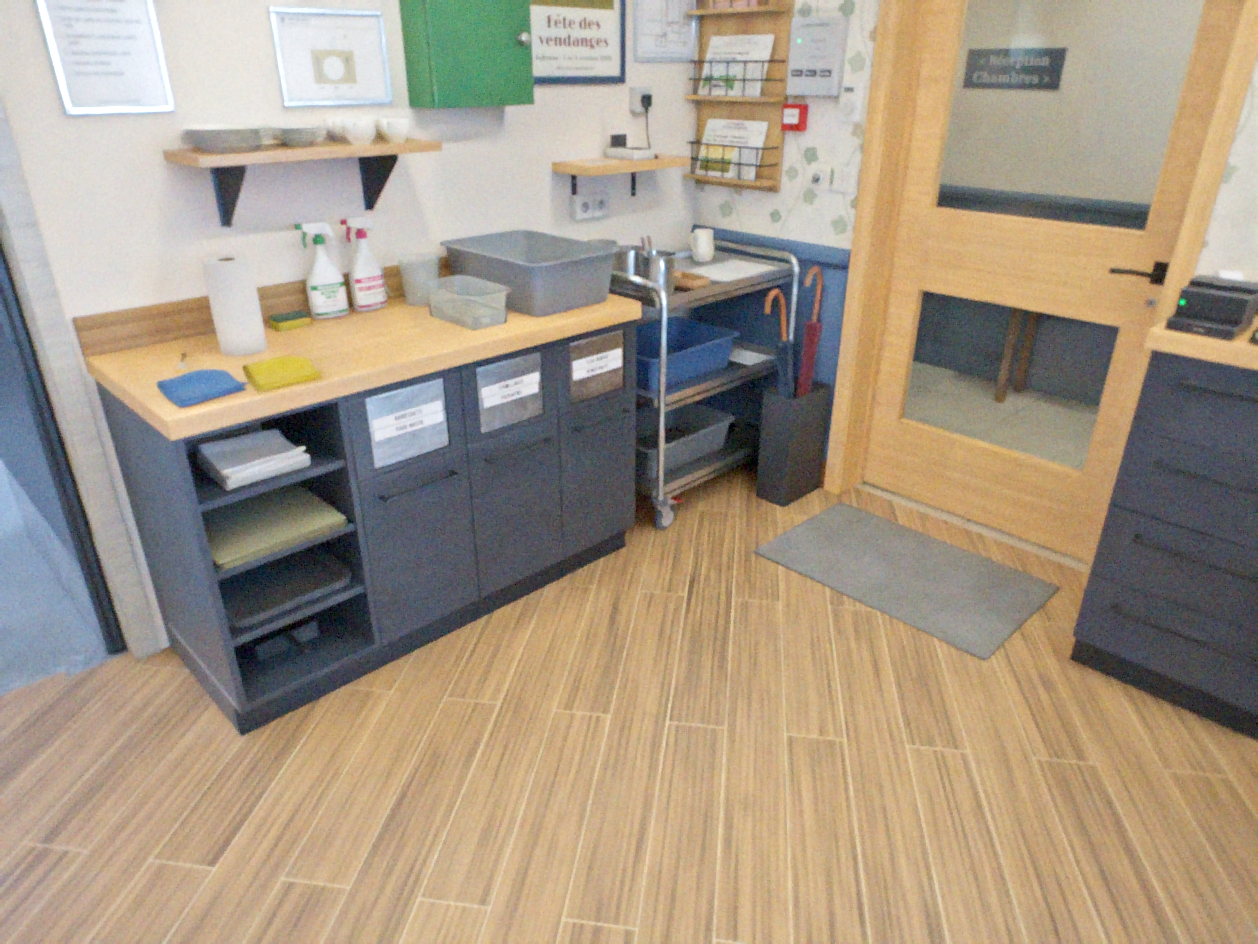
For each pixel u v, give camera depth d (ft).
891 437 11.051
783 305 9.749
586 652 8.219
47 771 6.830
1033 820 6.402
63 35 6.270
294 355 7.045
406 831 6.298
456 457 7.662
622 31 9.742
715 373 10.510
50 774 6.801
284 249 7.891
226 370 6.696
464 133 8.815
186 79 6.918
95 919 5.651
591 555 9.660
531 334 7.736
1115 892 5.848
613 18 9.634
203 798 6.580
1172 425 6.760
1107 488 9.291
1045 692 7.709
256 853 6.122
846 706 7.534
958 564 9.657
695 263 10.977
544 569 9.182
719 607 8.906
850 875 5.963
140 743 7.111
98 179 6.709
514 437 8.075
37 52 6.208
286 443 6.945
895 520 10.618
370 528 7.251
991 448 10.108
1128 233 8.411
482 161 9.066
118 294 7.053
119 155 6.757
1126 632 7.517
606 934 5.555
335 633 7.814
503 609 8.866
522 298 8.123
